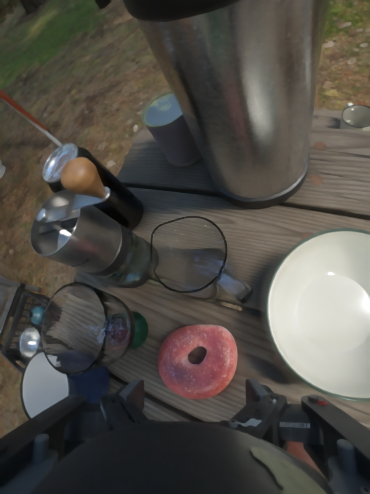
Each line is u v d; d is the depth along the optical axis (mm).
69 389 229
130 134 1642
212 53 129
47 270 1474
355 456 63
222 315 279
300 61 138
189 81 157
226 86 150
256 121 176
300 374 182
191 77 153
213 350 248
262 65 133
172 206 360
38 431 75
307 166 280
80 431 100
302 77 150
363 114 561
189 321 291
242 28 112
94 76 2269
